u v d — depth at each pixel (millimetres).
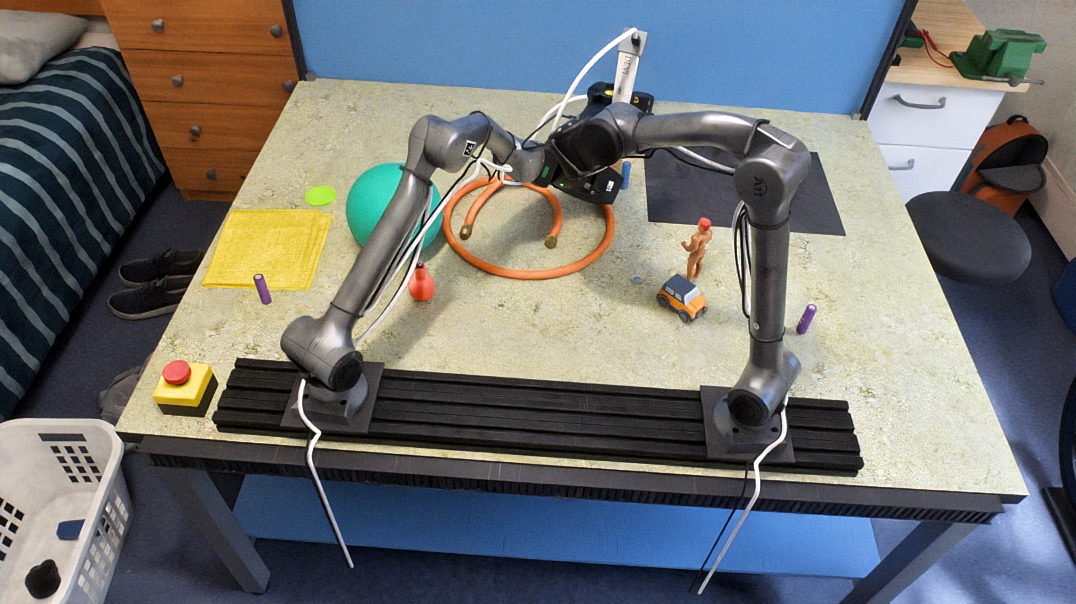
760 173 787
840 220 1519
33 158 1900
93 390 2010
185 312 1267
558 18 1655
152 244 2416
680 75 1746
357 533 1525
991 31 1760
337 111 1708
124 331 2159
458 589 1687
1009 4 2340
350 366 1006
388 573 1704
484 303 1314
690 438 1093
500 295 1329
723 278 1386
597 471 1096
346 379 1008
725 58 1706
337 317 1012
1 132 1904
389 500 1580
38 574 1599
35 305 1874
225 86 2194
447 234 1411
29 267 1856
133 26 2051
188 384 1100
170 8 2008
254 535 1511
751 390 984
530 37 1694
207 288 1308
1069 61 2481
